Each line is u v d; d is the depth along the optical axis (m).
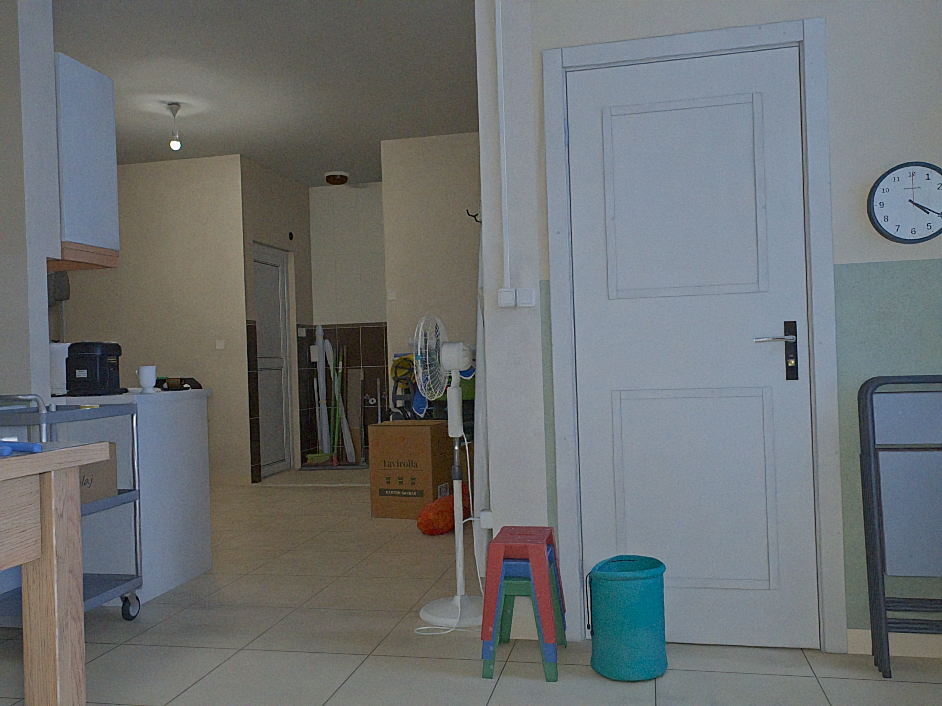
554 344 2.881
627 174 2.840
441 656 2.775
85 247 3.678
